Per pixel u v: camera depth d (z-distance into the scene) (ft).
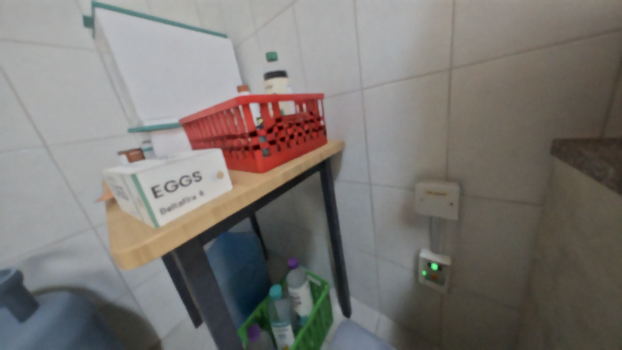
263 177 1.028
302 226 2.813
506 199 1.219
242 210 1.046
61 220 1.797
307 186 2.443
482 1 1.017
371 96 1.555
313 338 1.943
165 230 0.626
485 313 1.532
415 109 1.383
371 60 1.466
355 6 1.416
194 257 0.822
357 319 2.308
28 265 1.658
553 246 1.001
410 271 1.859
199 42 2.020
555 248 0.983
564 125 0.976
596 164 0.721
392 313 2.203
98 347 1.478
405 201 1.660
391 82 1.427
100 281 2.015
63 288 1.816
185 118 1.517
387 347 1.181
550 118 0.998
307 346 1.854
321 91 1.846
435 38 1.187
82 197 1.900
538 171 1.088
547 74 0.959
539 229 1.143
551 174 1.037
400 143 1.528
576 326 0.821
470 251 1.454
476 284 1.504
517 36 0.980
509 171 1.167
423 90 1.314
